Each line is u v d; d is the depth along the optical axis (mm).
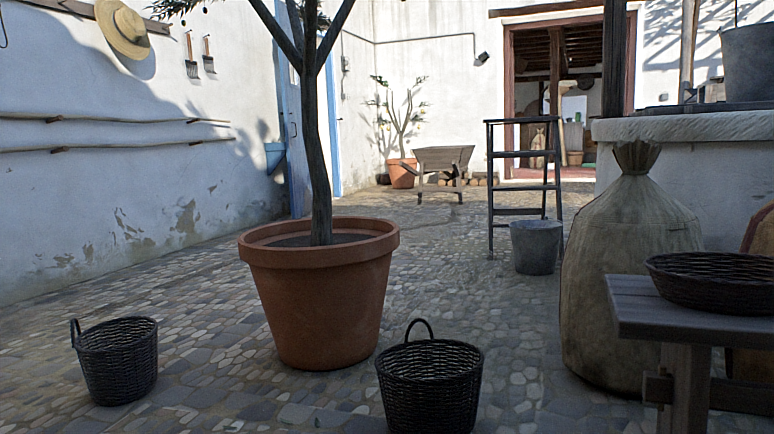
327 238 1747
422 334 1946
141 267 3207
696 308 907
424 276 2720
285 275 1544
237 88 4323
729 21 5972
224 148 4165
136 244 3311
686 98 4520
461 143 7292
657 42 6254
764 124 1560
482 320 2052
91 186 2988
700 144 1706
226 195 4198
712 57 6092
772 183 1596
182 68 3693
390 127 7605
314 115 1686
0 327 2237
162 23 3468
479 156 7240
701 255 1039
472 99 7128
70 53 2849
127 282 2873
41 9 2687
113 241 3141
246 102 4449
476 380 1259
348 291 1584
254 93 4564
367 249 1555
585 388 1494
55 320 2295
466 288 2482
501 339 1866
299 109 4872
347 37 6524
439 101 7286
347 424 1365
